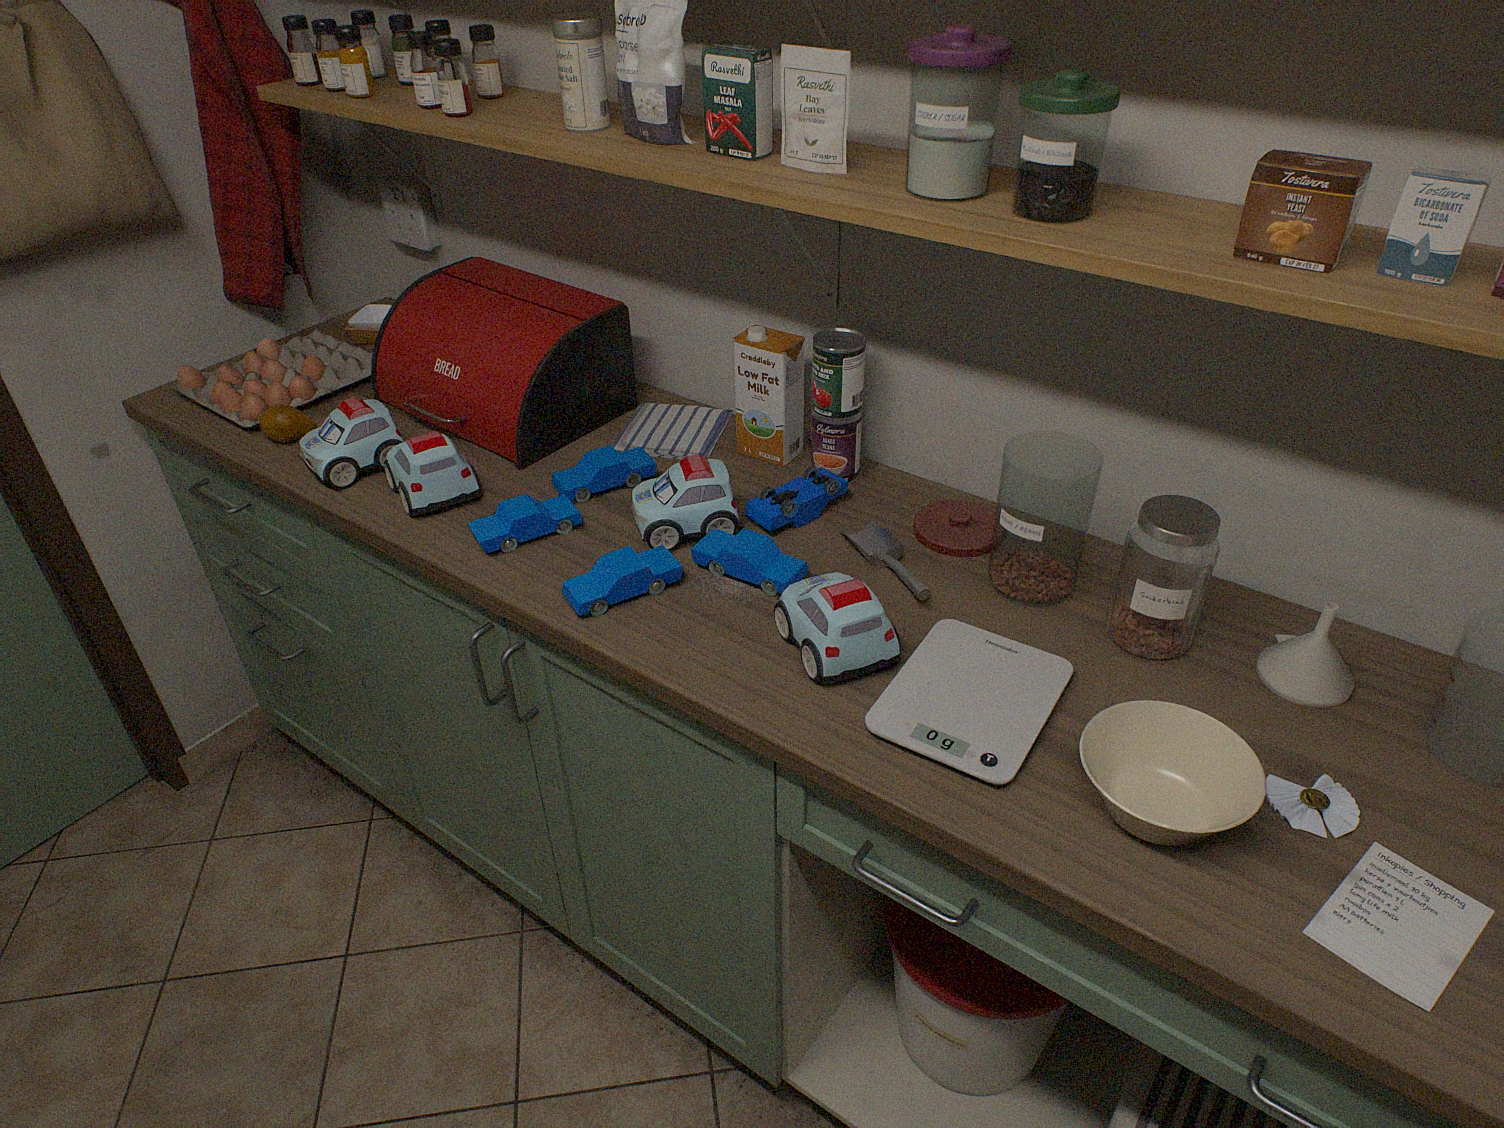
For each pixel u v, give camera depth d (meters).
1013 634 1.263
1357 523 1.219
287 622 1.928
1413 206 0.911
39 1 1.574
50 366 1.791
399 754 1.908
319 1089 1.742
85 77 1.623
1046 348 1.350
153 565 2.064
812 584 1.246
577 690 1.396
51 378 1.798
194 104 1.833
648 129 1.364
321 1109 1.714
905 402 1.528
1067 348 1.332
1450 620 1.210
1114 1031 1.670
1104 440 1.364
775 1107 1.700
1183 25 1.077
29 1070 1.779
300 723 2.196
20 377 1.759
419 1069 1.765
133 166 1.693
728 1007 1.600
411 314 1.728
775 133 1.409
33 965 1.943
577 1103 1.713
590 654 1.275
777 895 1.339
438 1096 1.728
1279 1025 0.884
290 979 1.907
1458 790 1.052
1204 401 1.258
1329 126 1.044
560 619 1.307
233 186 1.888
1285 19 1.022
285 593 1.875
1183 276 0.977
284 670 2.090
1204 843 1.007
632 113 1.371
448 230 1.978
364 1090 1.738
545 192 1.768
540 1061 1.772
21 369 1.756
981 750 1.087
